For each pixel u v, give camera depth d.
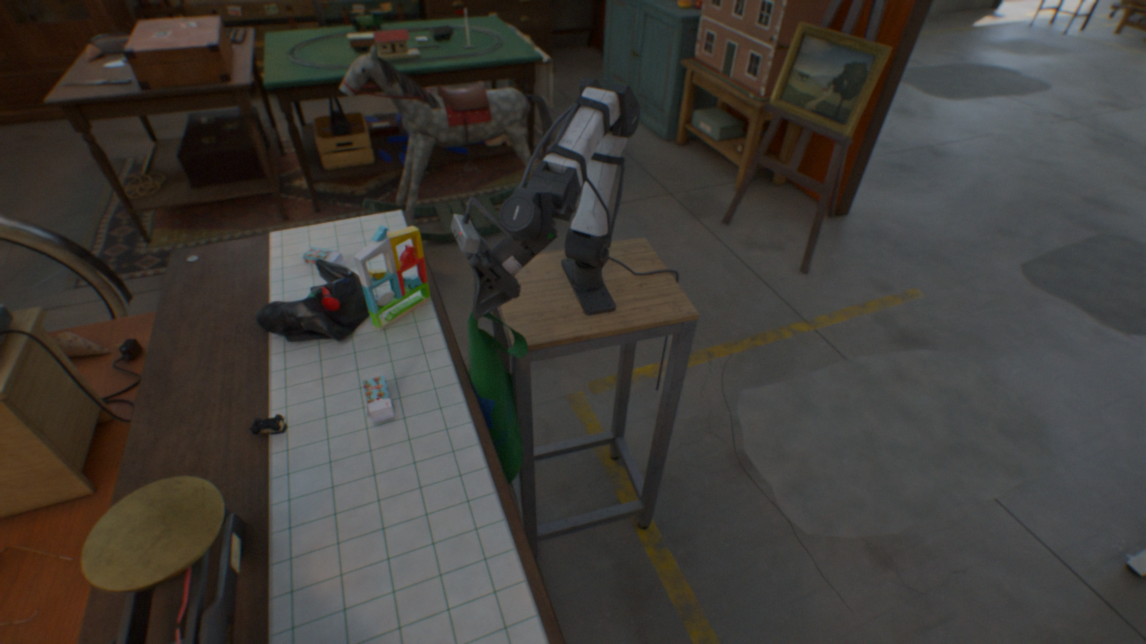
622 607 1.605
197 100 2.615
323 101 4.482
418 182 2.765
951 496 1.900
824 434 2.089
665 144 4.004
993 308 2.679
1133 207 3.460
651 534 1.777
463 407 1.017
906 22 2.634
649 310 1.200
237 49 2.972
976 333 2.539
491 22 3.579
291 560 0.797
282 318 1.120
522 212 0.845
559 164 0.927
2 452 0.925
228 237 2.980
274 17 4.137
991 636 1.566
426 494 0.882
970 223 3.276
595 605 1.608
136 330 1.382
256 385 1.046
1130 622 1.602
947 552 1.750
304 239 1.414
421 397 1.032
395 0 4.375
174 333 1.146
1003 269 2.927
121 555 0.659
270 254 1.362
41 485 0.992
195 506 0.708
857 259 2.968
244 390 1.036
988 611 1.617
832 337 2.498
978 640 1.558
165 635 0.721
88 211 3.150
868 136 2.975
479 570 0.793
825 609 1.612
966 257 3.005
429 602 0.758
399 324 1.182
